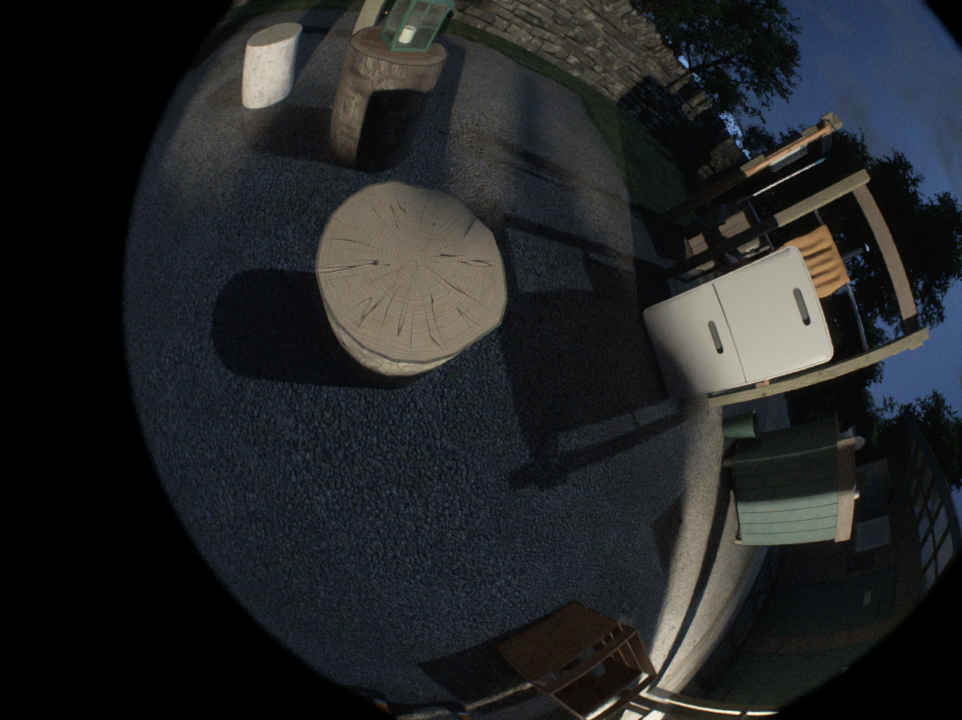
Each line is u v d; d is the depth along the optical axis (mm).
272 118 426
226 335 290
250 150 368
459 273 383
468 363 779
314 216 557
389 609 276
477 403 749
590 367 1107
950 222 3619
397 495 489
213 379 226
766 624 1143
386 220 324
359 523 383
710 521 1281
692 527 1153
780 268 961
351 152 616
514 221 1115
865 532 1550
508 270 1007
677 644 674
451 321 350
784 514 1183
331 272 252
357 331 258
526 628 454
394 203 340
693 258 1782
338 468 417
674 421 1366
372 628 193
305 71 519
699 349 1254
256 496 207
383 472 494
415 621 293
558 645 370
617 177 2004
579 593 633
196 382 172
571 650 345
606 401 1095
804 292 895
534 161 1367
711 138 4164
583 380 1056
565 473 841
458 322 356
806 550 2113
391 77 455
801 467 1179
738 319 1112
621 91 2876
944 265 4683
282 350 415
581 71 2487
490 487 663
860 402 4187
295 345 446
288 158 495
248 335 346
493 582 508
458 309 363
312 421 418
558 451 861
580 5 1675
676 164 3684
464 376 755
